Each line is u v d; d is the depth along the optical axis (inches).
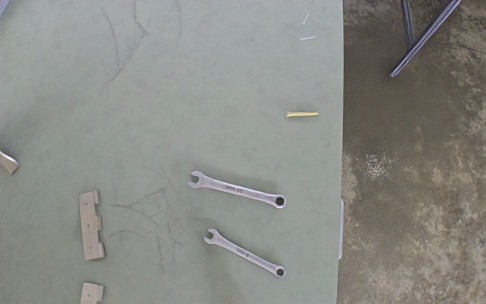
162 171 14.84
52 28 17.45
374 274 45.06
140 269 13.43
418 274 45.08
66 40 17.15
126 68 16.57
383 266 45.44
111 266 13.42
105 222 14.02
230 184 14.53
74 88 16.15
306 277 13.50
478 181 49.86
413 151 51.27
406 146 51.52
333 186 14.79
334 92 16.37
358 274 45.05
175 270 13.46
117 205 14.28
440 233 47.06
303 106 16.07
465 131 52.72
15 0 18.32
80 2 18.09
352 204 48.29
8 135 15.24
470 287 44.39
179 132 15.47
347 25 59.09
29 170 14.68
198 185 14.45
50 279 13.11
